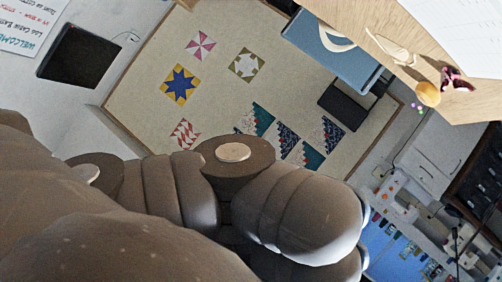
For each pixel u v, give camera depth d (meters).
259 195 0.074
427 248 2.626
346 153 2.906
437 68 0.646
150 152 3.249
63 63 2.424
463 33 0.441
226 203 0.079
